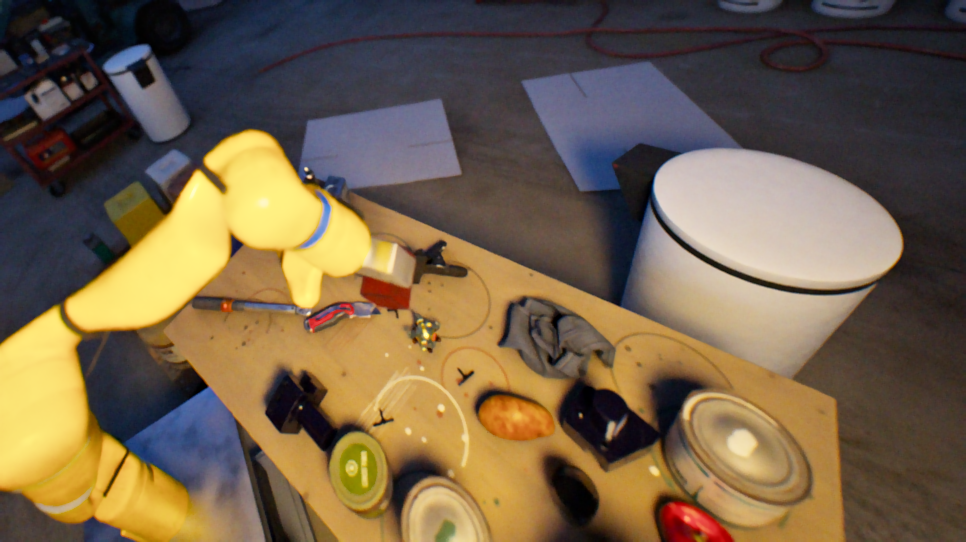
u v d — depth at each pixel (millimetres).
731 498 462
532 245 1605
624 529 522
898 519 880
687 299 907
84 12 4121
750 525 484
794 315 776
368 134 2441
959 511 866
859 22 2034
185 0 5711
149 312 346
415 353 758
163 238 344
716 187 882
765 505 439
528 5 3139
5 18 3679
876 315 1151
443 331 774
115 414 1549
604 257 1490
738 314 833
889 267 697
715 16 2392
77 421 372
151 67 2825
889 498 904
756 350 868
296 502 1089
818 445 531
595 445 560
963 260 1191
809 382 1084
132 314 346
